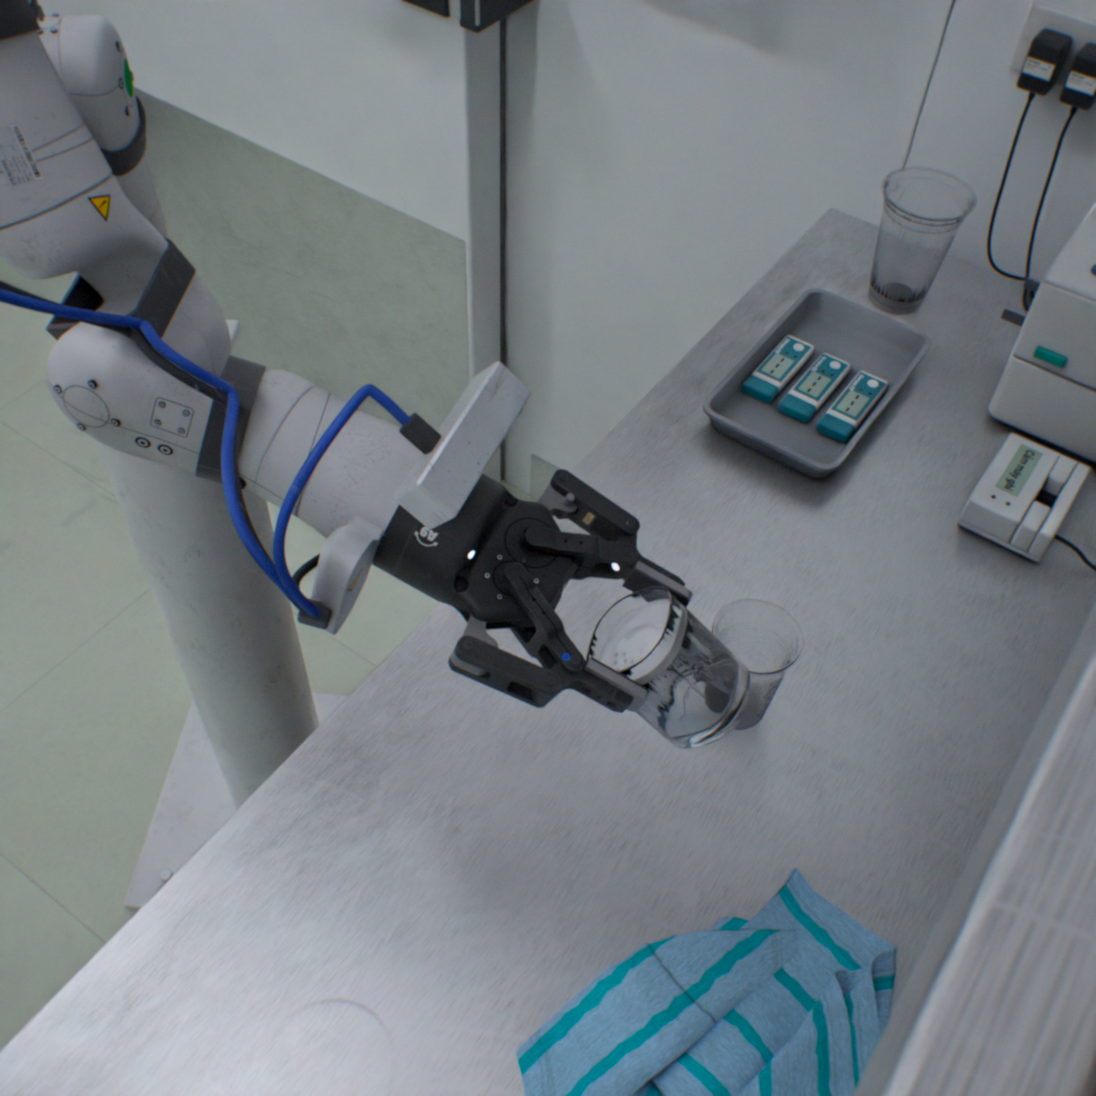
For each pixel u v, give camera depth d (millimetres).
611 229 1697
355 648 2006
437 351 1971
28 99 541
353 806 855
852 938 804
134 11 1874
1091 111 1201
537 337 1948
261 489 618
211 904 802
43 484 2223
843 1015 753
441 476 540
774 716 922
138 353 587
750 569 1020
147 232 602
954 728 922
